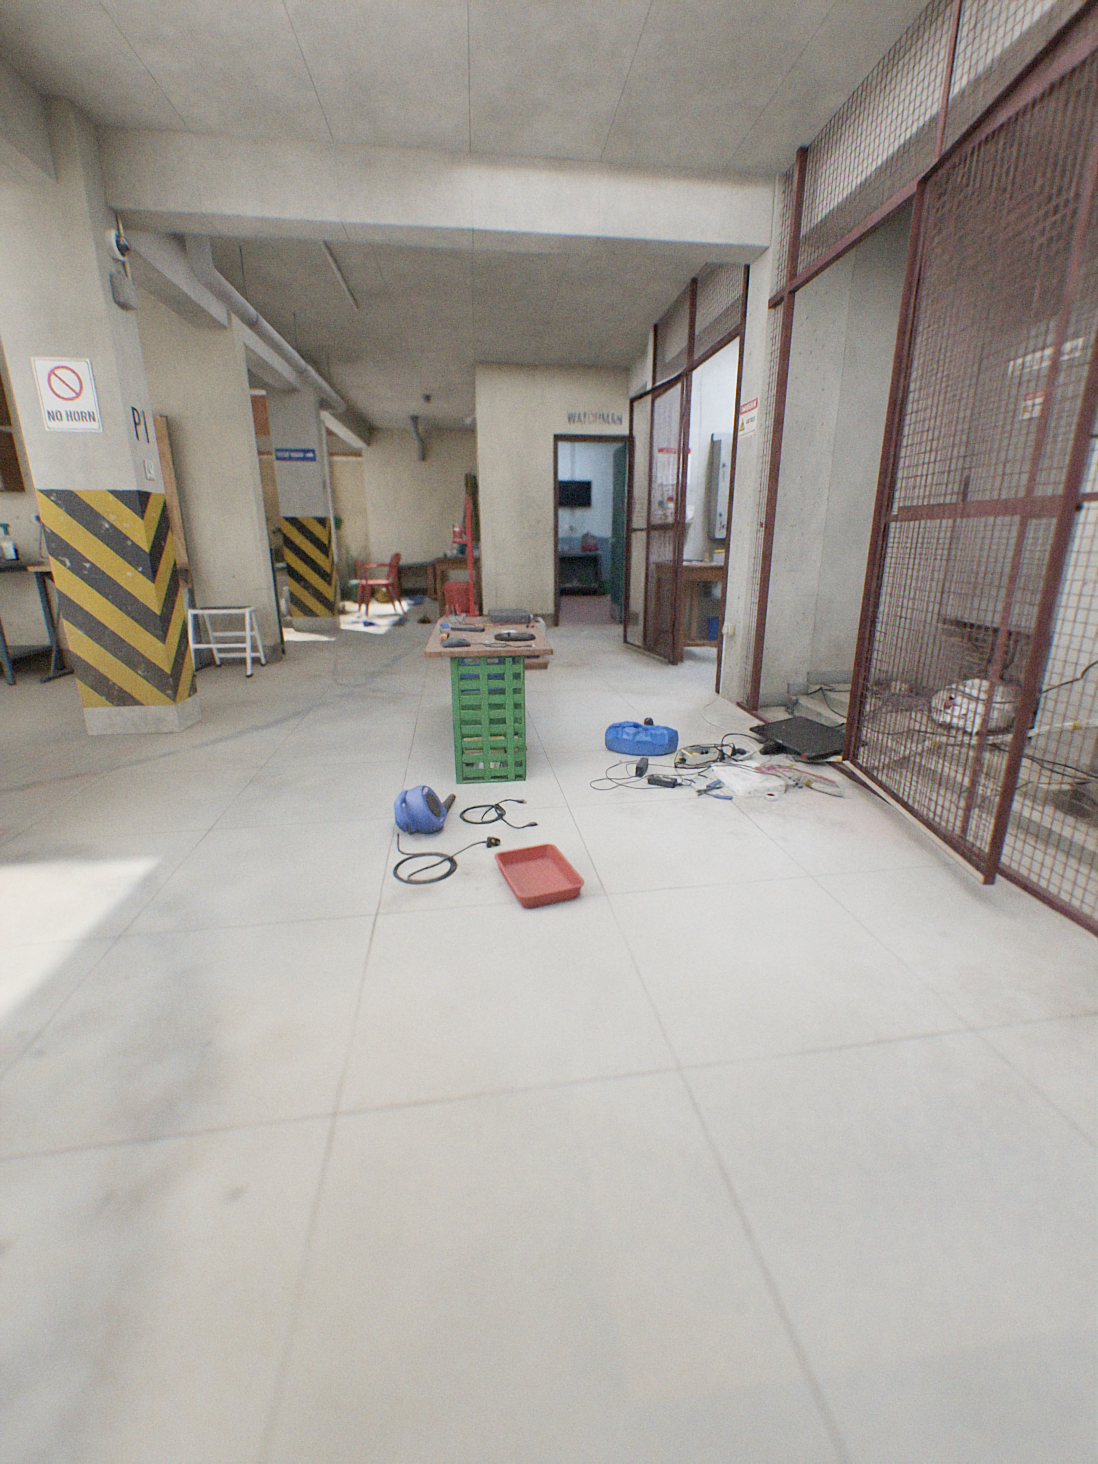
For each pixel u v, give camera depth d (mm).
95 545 3064
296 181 2915
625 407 6800
